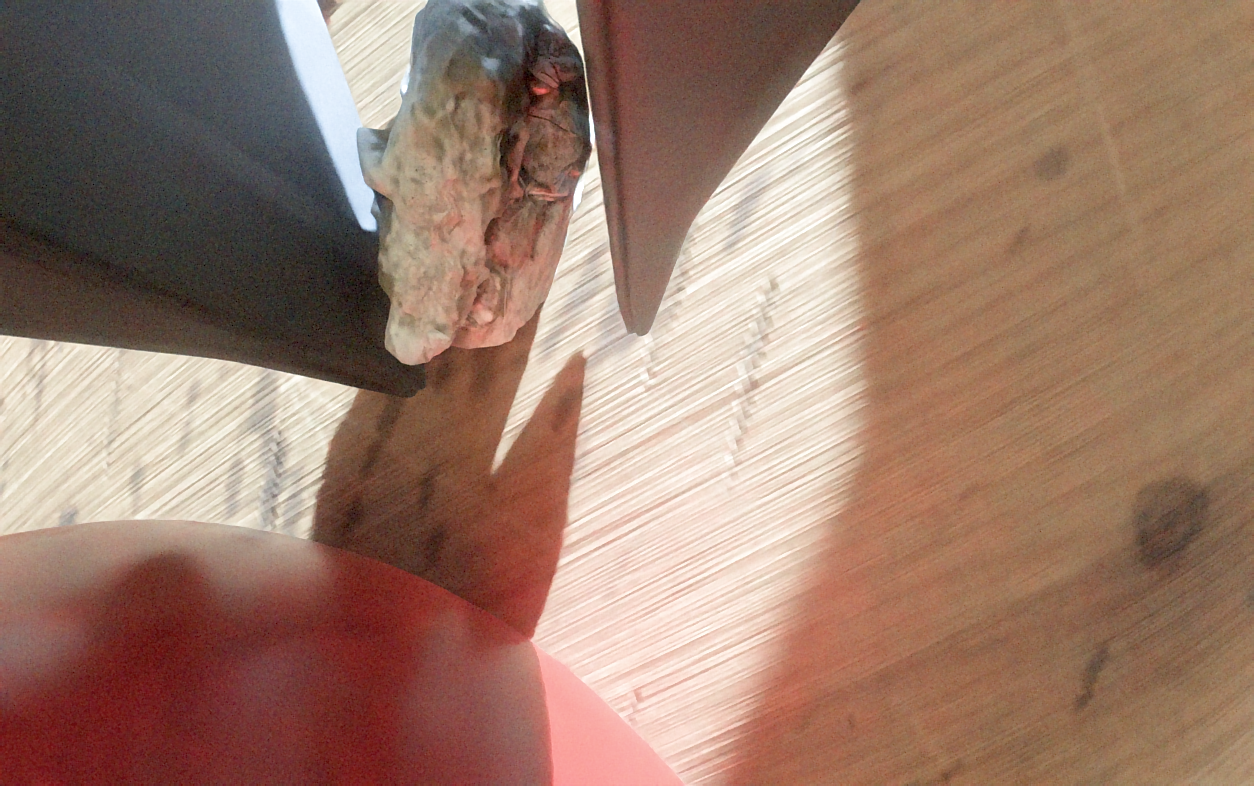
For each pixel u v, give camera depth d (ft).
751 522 0.274
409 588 0.175
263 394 0.298
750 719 0.286
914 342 0.256
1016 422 0.254
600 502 0.282
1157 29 0.226
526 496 0.286
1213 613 0.251
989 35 0.236
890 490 0.265
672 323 0.268
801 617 0.277
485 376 0.282
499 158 0.173
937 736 0.276
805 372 0.263
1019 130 0.239
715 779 0.292
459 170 0.168
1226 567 0.248
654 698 0.291
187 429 0.307
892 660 0.274
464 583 0.296
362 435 0.293
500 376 0.281
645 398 0.273
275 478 0.303
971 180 0.245
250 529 0.182
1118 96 0.232
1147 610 0.256
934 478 0.262
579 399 0.277
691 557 0.280
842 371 0.261
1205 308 0.237
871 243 0.253
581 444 0.280
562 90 0.202
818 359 0.262
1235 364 0.237
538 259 0.221
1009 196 0.243
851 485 0.267
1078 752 0.268
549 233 0.220
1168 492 0.248
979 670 0.269
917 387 0.258
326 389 0.293
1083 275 0.243
